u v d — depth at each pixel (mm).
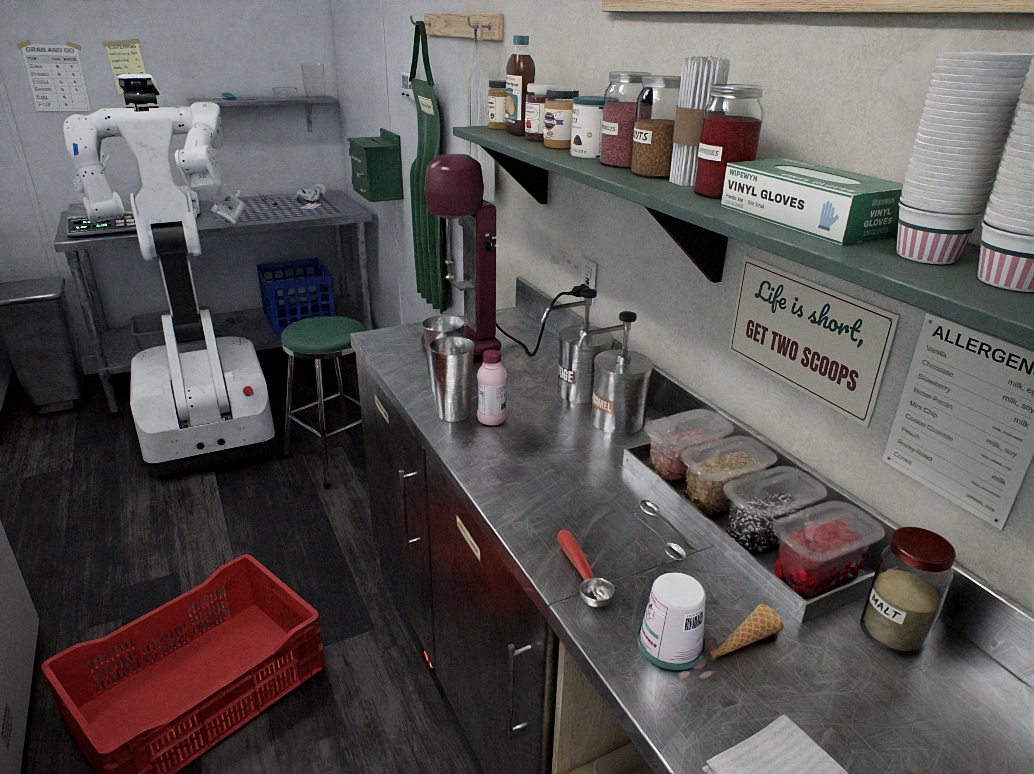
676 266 1557
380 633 2267
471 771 1858
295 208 3599
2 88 3184
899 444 1135
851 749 914
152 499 2866
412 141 2920
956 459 1054
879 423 1168
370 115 3374
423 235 2796
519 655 1317
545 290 2126
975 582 1051
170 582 2452
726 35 1302
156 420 2853
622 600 1141
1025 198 757
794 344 1291
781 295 1297
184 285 3011
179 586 2436
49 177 3402
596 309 1888
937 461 1082
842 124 1123
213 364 3000
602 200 1765
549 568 1204
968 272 859
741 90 1110
